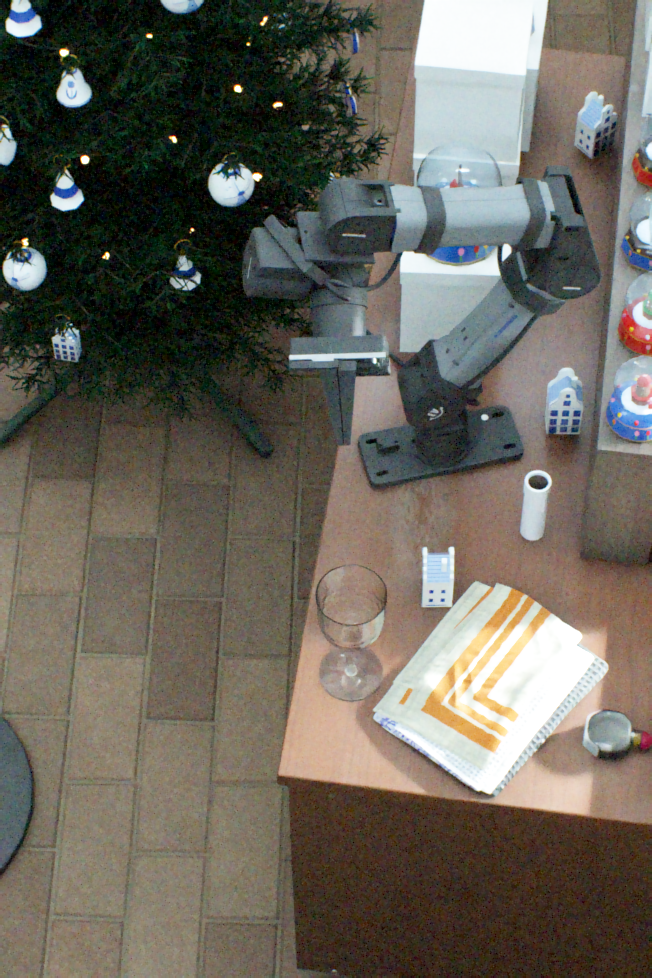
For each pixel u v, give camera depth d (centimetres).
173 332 325.5
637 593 257.4
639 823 241.1
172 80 296.1
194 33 274.0
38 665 331.1
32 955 305.1
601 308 281.1
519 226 233.8
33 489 348.8
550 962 277.2
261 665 330.8
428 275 264.9
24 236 326.5
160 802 318.3
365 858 260.6
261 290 234.9
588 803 242.3
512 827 248.4
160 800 318.5
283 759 245.6
